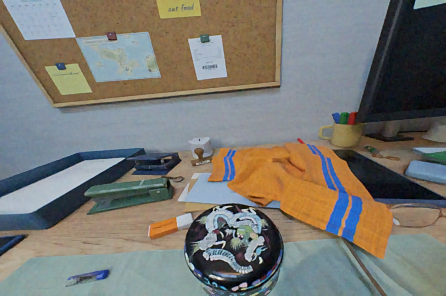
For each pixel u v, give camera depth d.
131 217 0.254
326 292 0.136
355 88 0.487
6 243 0.216
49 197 0.323
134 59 0.433
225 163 0.396
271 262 0.125
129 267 0.174
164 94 0.477
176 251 0.188
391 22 0.236
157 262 0.177
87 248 0.204
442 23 0.233
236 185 0.301
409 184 0.259
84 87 0.469
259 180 0.278
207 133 0.562
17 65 0.453
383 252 0.154
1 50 0.434
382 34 0.250
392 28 0.237
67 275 0.172
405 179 0.273
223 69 0.446
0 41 0.424
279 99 0.503
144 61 0.436
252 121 0.540
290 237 0.192
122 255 0.189
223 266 0.124
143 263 0.177
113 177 0.383
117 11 0.384
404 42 0.244
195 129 0.554
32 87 0.483
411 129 0.556
